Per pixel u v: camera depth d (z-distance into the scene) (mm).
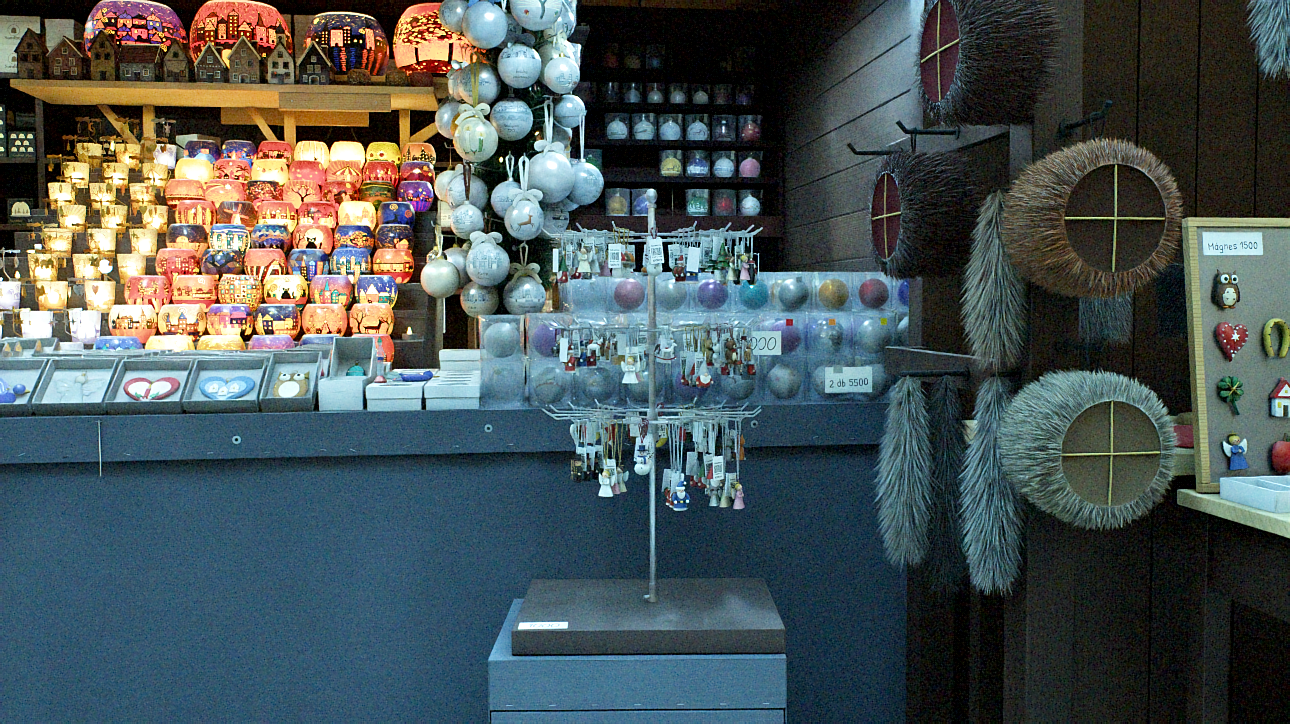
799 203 3816
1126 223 1350
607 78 4010
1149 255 1357
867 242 3101
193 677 2027
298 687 2056
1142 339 2150
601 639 1685
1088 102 2111
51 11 4677
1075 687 1529
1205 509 1399
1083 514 1369
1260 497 1319
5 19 4441
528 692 1671
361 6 4706
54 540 1975
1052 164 1360
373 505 2048
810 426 2136
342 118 3728
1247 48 2147
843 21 3297
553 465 2089
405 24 3516
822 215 3540
